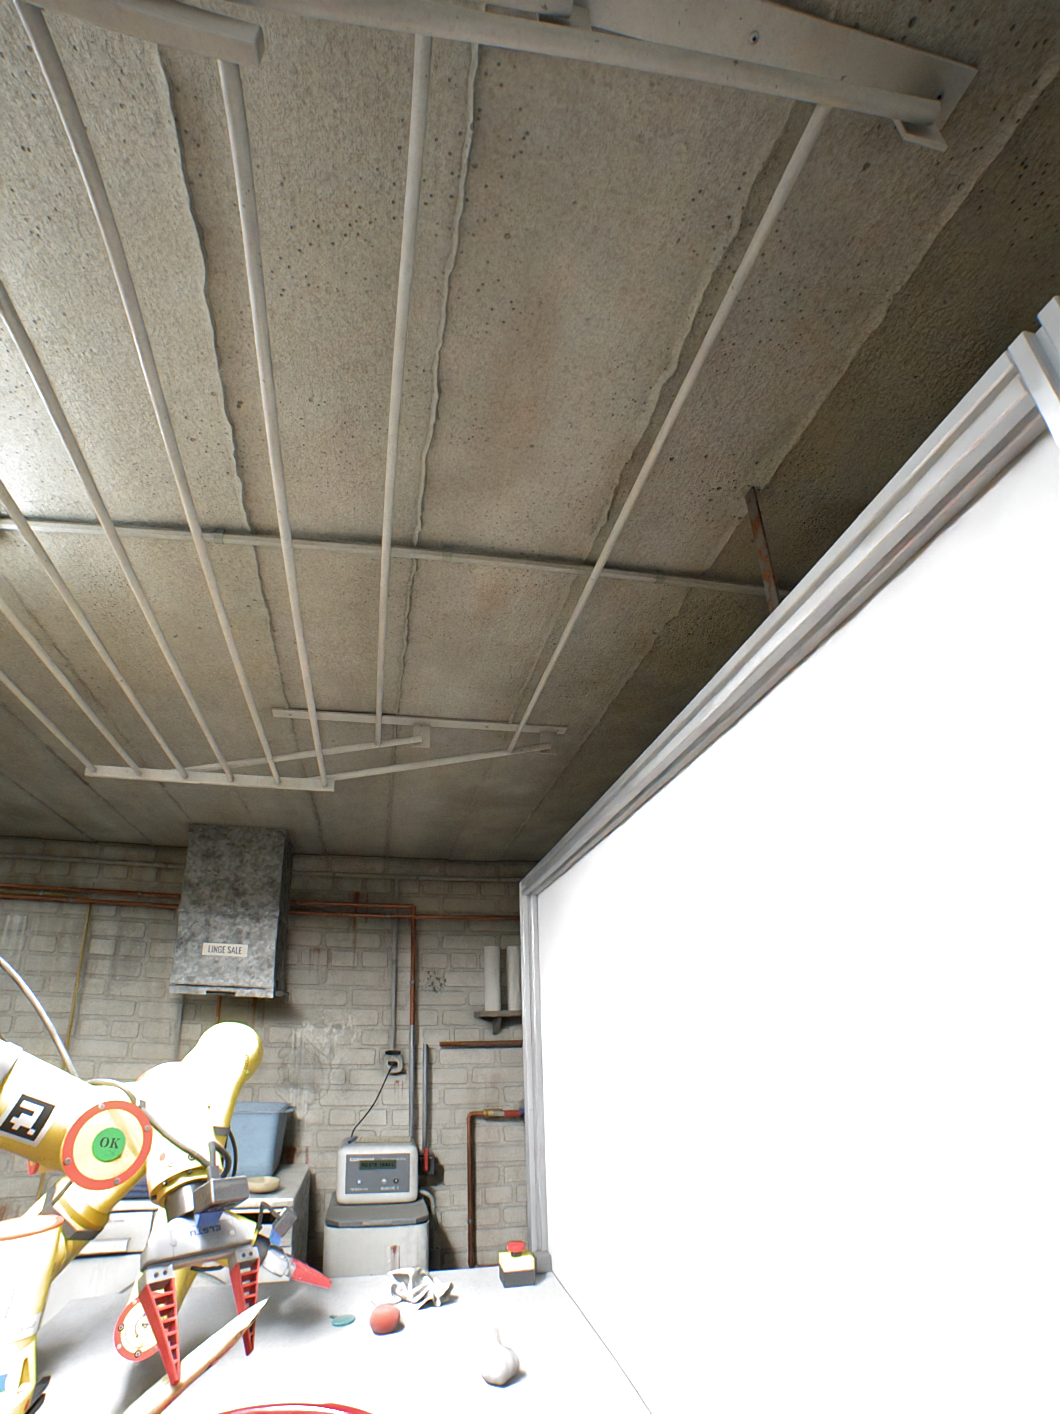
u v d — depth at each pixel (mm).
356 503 987
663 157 573
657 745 996
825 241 640
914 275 673
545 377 800
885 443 896
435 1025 2678
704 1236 804
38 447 838
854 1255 545
